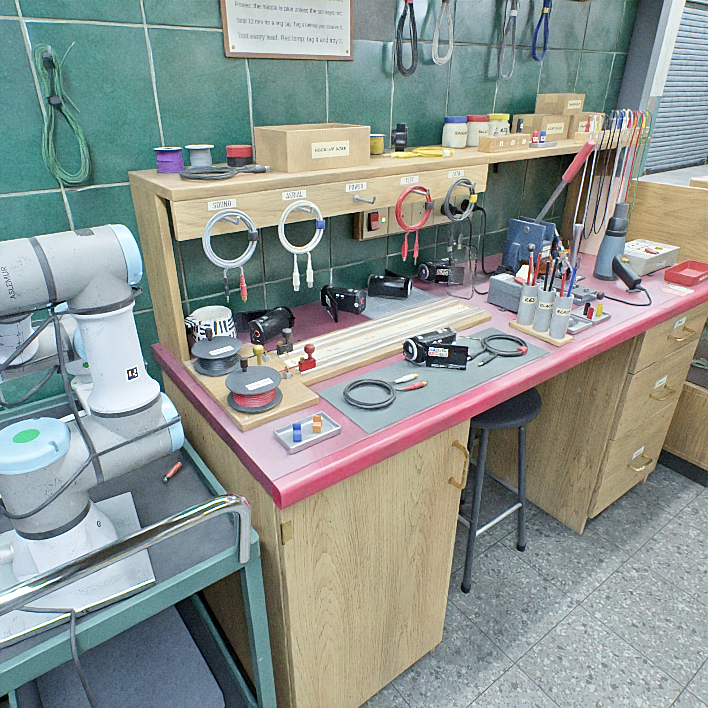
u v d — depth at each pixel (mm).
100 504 812
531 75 1595
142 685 1097
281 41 1102
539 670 1379
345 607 1038
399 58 1261
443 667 1386
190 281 1189
